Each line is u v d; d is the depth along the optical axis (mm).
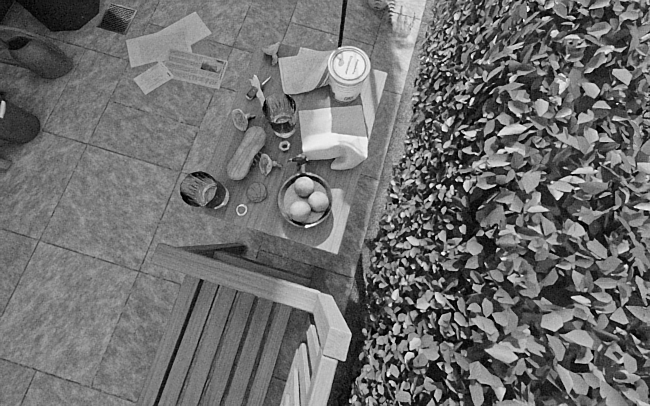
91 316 1290
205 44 1591
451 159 940
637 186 530
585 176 546
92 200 1396
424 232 987
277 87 756
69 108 1489
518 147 497
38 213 1375
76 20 1549
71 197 1396
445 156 880
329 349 470
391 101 1557
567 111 537
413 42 1638
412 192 1170
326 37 1626
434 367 672
